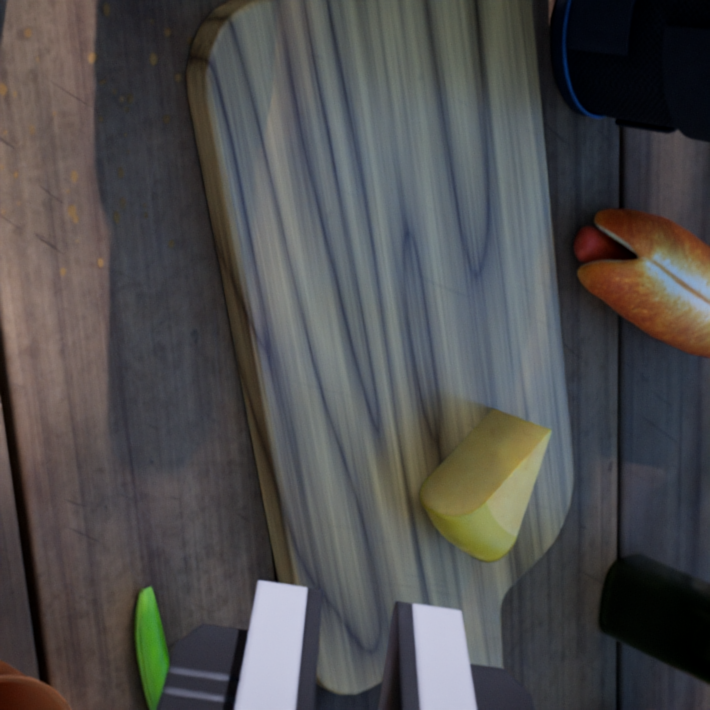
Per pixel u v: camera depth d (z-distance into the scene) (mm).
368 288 698
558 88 786
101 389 629
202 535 684
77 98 592
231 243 641
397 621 142
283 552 705
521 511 744
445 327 739
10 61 569
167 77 619
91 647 655
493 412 774
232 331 667
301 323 674
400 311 715
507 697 139
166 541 671
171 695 129
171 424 659
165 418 656
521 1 727
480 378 765
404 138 693
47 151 588
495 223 748
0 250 583
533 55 741
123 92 606
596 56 753
